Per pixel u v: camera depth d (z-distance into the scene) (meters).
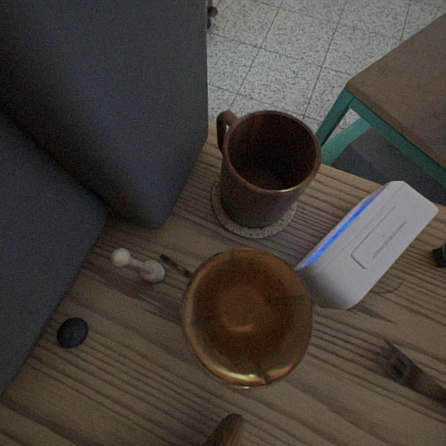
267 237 0.279
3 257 0.138
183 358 0.240
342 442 0.220
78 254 0.204
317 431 0.222
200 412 0.226
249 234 0.275
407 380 0.234
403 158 0.592
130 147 0.143
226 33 1.186
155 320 0.251
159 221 0.247
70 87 0.092
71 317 0.252
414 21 1.212
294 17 1.223
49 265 0.176
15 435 0.221
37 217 0.150
